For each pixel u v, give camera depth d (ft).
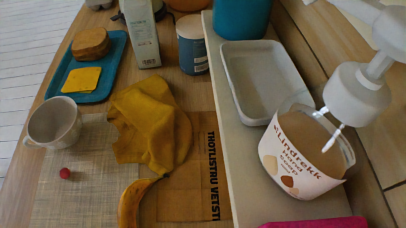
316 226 0.466
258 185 0.629
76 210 1.175
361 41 0.517
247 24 0.901
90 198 1.225
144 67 1.845
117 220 1.091
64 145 1.261
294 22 0.917
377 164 0.495
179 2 2.495
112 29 2.214
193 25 1.540
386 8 0.234
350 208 0.586
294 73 0.818
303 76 0.866
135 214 1.139
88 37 1.847
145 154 1.368
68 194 1.225
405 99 0.402
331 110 0.358
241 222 0.568
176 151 1.407
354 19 0.519
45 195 1.206
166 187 1.290
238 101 0.713
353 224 0.465
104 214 1.179
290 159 0.489
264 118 0.677
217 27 0.987
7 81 5.095
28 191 1.214
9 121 4.363
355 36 0.537
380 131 0.482
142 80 1.782
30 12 7.274
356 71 0.322
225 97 0.811
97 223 1.145
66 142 1.252
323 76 0.734
